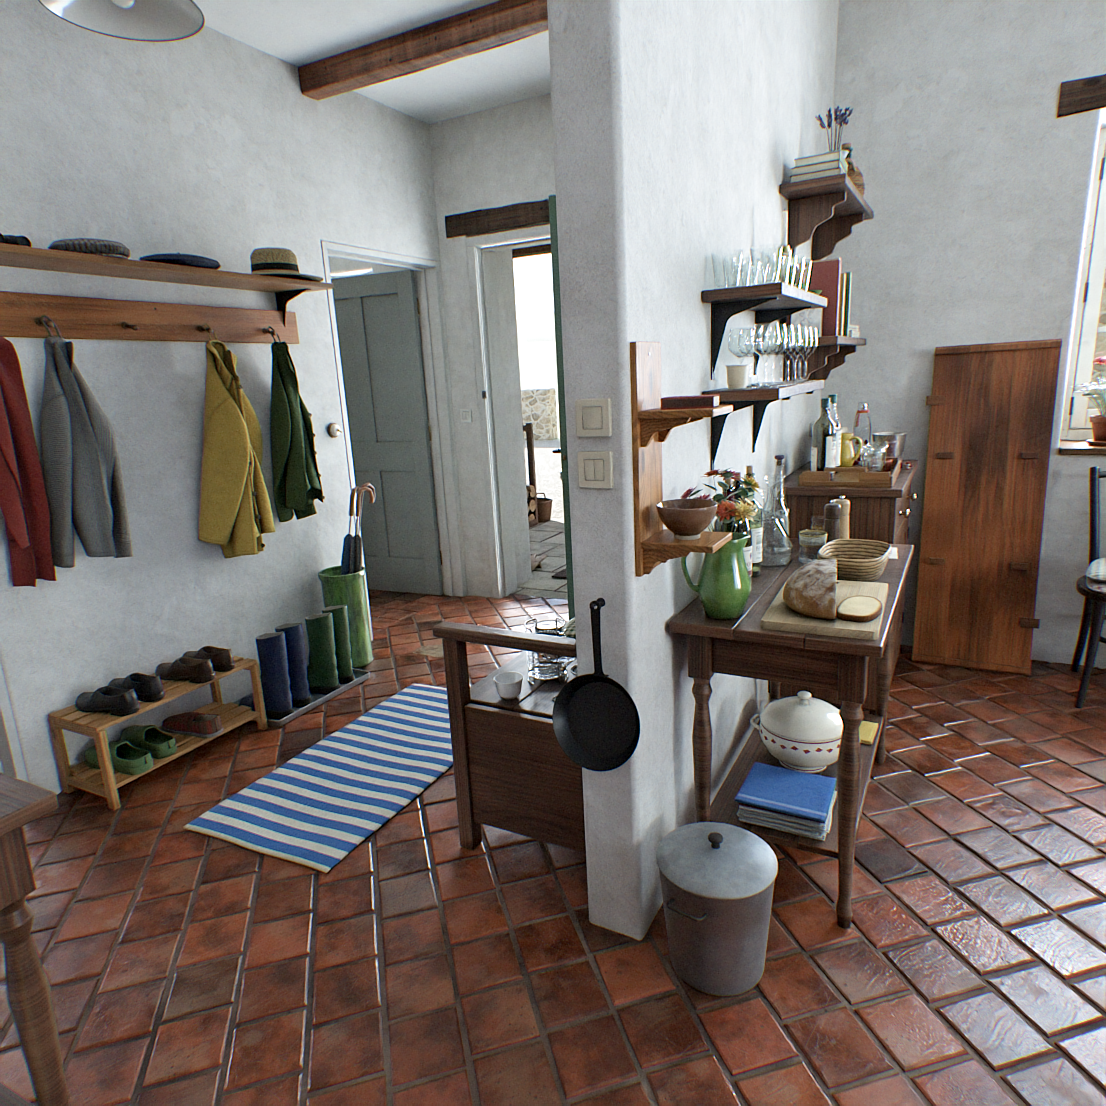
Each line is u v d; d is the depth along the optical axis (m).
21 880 1.160
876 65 3.165
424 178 4.206
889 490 2.567
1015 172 3.028
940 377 3.267
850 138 3.265
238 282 2.995
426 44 3.076
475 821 2.206
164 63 2.866
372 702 3.291
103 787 2.577
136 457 2.856
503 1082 1.501
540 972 1.770
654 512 1.683
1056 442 3.167
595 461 1.589
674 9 1.612
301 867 2.195
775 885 2.014
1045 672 3.253
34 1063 1.216
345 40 3.166
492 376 4.453
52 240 2.561
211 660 2.934
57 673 2.664
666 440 1.760
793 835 1.925
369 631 3.745
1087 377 3.307
